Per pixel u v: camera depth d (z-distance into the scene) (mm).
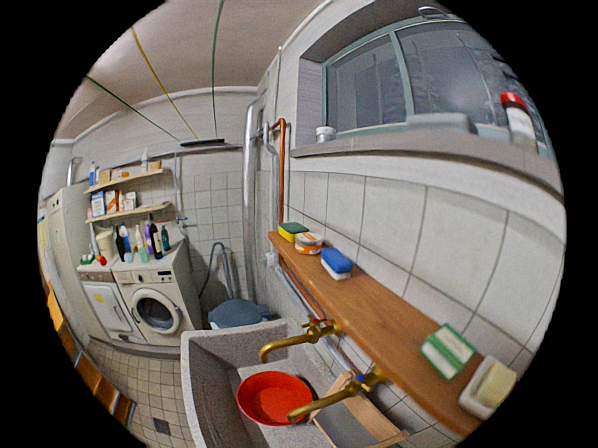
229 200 1601
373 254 372
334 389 387
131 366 720
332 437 319
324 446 322
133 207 1070
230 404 505
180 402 665
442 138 176
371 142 310
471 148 136
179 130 1207
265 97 1068
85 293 594
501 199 117
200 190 1465
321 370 558
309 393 569
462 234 186
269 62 911
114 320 779
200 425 231
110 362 541
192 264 1606
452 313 193
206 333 682
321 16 318
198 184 1442
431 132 190
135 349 881
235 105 1343
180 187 1376
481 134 166
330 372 547
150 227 947
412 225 275
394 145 262
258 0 218
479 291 152
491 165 122
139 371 732
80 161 593
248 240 1358
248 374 752
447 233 212
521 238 86
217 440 207
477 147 127
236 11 275
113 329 795
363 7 156
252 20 389
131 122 913
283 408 559
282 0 242
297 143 688
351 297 309
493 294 126
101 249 761
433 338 159
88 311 583
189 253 1544
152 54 332
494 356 82
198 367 531
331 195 499
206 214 1547
